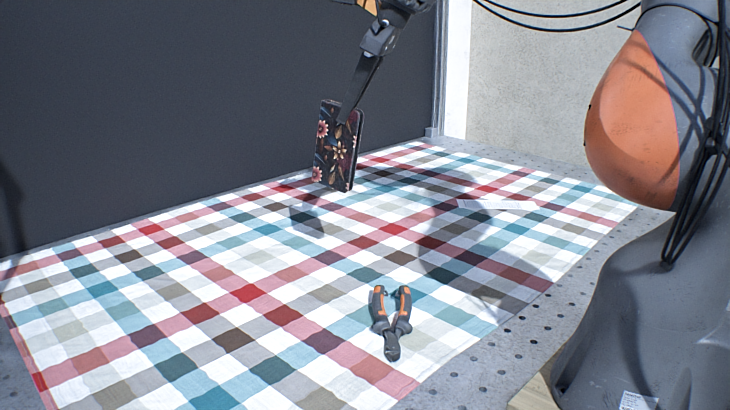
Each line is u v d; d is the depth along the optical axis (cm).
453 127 232.7
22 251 110.9
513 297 94.7
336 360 78.1
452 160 178.3
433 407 68.4
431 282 100.4
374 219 129.7
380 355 79.3
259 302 93.5
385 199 142.8
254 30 142.0
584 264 106.6
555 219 129.4
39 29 101.5
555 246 114.7
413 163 174.7
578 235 120.2
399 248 114.5
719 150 44.2
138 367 75.0
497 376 74.1
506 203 139.9
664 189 50.8
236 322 87.4
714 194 43.7
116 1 112.4
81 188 118.4
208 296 95.1
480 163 175.2
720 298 52.1
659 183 50.6
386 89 187.2
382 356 79.0
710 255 51.0
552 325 85.9
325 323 87.5
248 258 109.8
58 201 114.9
